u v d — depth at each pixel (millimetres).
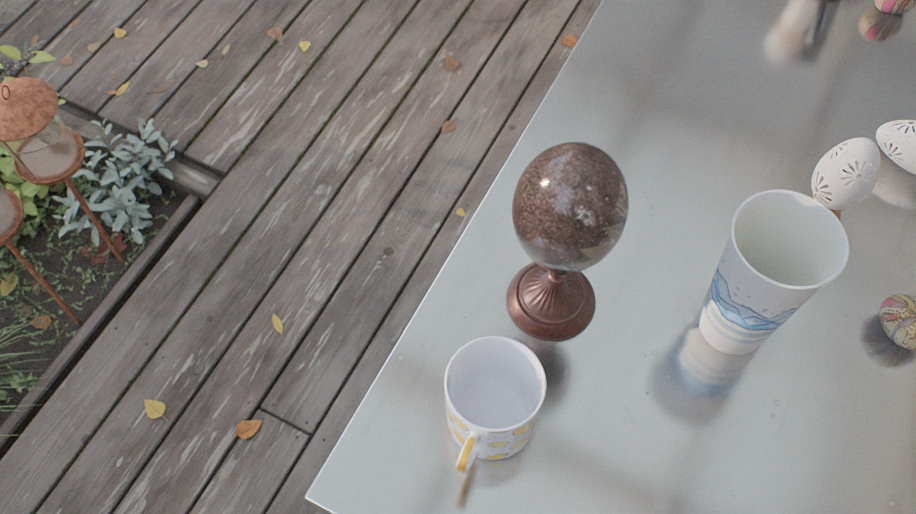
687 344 779
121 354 1667
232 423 1598
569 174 591
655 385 759
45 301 1761
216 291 1738
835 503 708
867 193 781
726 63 950
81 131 1947
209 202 1845
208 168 1911
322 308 1725
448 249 1790
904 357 774
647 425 741
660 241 834
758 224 710
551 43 2083
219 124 1953
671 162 882
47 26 2101
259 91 2002
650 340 781
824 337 783
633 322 790
